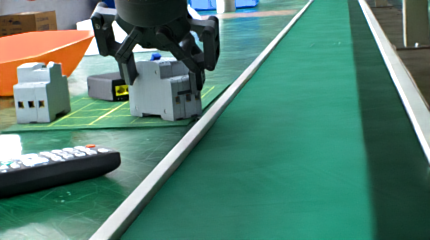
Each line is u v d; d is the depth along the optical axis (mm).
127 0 771
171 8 783
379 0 2626
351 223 500
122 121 908
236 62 1439
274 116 883
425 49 1324
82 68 1526
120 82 1052
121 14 796
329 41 1709
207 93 1074
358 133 764
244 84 1156
